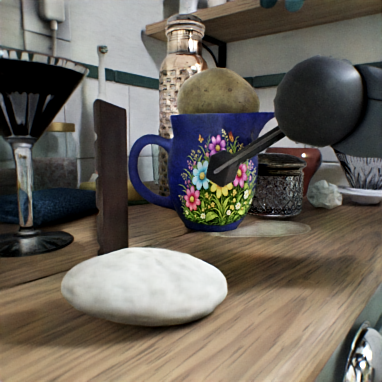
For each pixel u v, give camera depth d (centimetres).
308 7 58.0
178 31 45.6
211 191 33.8
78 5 64.4
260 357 15.5
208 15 64.4
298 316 19.2
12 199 38.5
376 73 22.6
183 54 45.6
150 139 36.5
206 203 34.3
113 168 25.2
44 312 19.2
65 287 16.7
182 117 34.1
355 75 22.5
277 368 14.8
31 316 18.8
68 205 40.2
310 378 16.8
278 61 72.7
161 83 47.3
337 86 21.9
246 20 64.6
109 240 24.5
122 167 27.8
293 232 37.2
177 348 16.1
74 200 41.3
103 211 23.0
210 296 17.7
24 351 15.7
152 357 15.4
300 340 16.9
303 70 22.9
